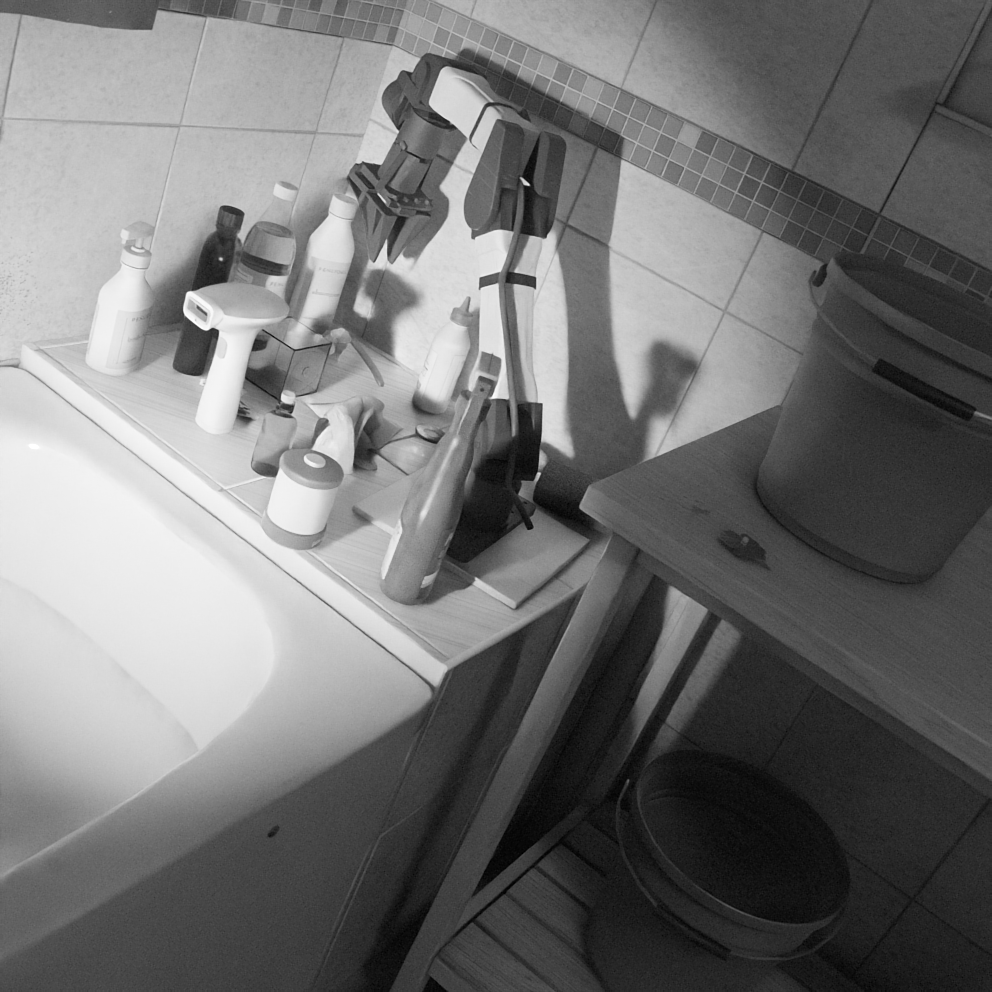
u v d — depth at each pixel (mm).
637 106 1471
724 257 1455
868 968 1571
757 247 1429
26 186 1286
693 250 1476
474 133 1389
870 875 1539
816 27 1328
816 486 1090
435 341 1605
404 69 1646
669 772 1425
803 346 1427
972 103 1265
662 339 1528
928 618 1071
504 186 1321
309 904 1219
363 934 1450
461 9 1574
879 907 1542
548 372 1633
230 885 1020
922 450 1023
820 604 1014
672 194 1473
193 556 1223
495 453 1339
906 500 1052
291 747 1016
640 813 1299
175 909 954
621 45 1463
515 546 1389
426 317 1724
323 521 1232
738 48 1383
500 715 1394
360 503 1345
